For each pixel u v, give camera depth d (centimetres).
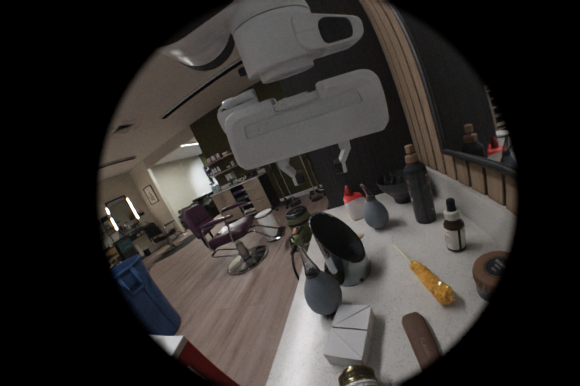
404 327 21.0
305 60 17.7
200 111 395.5
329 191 69.8
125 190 514.9
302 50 16.0
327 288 26.7
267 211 259.0
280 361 23.7
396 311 24.5
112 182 477.1
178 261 348.0
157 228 427.0
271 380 21.2
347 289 32.3
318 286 26.6
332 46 16.8
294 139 22.4
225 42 21.3
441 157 41.3
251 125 21.8
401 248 36.2
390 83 54.1
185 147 625.5
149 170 524.5
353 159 64.2
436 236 34.8
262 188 408.6
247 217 240.6
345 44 17.5
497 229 25.1
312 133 22.0
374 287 30.2
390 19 35.7
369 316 23.2
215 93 345.7
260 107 20.5
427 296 24.4
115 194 479.5
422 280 25.9
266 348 108.6
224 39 20.4
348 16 14.8
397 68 46.3
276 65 17.1
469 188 32.6
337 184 68.3
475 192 30.5
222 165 464.0
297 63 17.4
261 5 13.5
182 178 747.5
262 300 155.3
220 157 442.8
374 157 62.7
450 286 24.0
